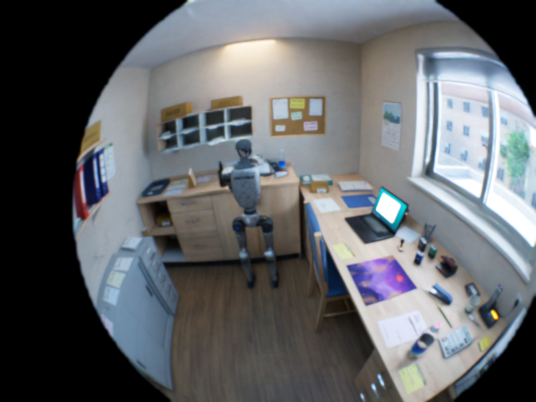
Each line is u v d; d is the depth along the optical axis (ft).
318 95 6.771
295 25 4.413
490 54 1.259
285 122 6.989
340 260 3.860
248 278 6.244
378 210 5.083
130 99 3.802
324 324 5.093
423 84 4.094
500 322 1.749
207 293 5.824
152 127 5.723
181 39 3.259
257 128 6.890
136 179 5.216
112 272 2.746
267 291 6.161
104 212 3.163
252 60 5.736
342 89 6.868
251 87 6.197
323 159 7.902
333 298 4.364
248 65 5.793
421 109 4.391
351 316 5.301
